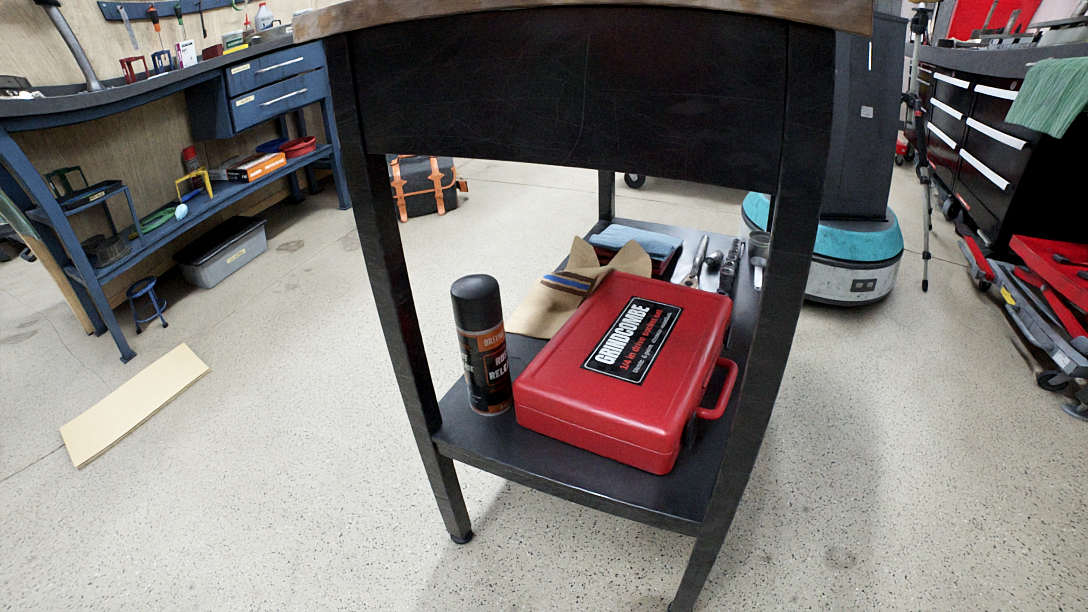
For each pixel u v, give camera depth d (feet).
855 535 2.513
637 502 1.926
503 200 7.373
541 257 5.814
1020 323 3.464
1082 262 3.443
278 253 6.407
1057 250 3.739
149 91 4.031
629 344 2.384
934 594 2.028
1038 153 3.886
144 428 3.519
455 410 2.432
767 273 1.201
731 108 1.055
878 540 2.427
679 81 1.076
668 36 1.029
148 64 4.881
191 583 2.340
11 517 2.691
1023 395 3.185
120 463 3.136
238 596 2.324
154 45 4.874
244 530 2.775
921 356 3.854
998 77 4.949
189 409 3.782
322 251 6.335
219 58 4.668
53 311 5.514
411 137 1.483
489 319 2.118
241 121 5.344
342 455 3.427
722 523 1.741
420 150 1.494
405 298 1.946
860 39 3.450
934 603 1.989
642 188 7.540
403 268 1.900
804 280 1.161
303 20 1.304
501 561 2.709
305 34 1.330
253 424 3.671
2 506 2.772
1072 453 2.667
